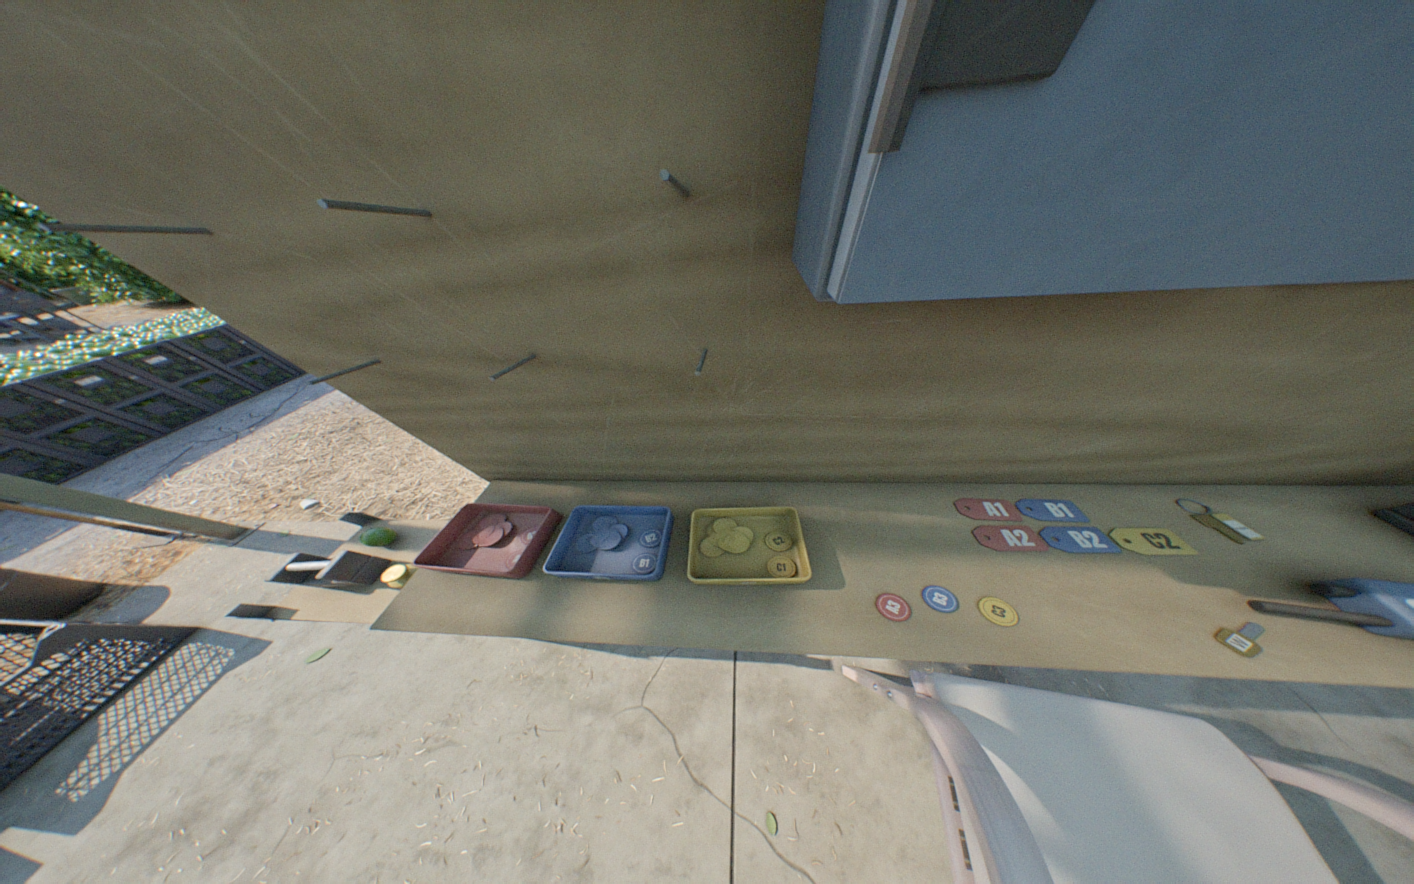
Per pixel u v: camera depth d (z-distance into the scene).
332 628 1.115
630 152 0.144
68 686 1.026
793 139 0.138
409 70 0.126
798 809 0.731
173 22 0.118
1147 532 0.346
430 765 0.827
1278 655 0.258
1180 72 0.060
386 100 0.133
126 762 0.870
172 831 0.766
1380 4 0.053
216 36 0.121
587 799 0.763
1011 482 0.411
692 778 0.779
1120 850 0.438
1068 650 0.270
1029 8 0.054
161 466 1.933
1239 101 0.063
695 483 0.447
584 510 0.399
